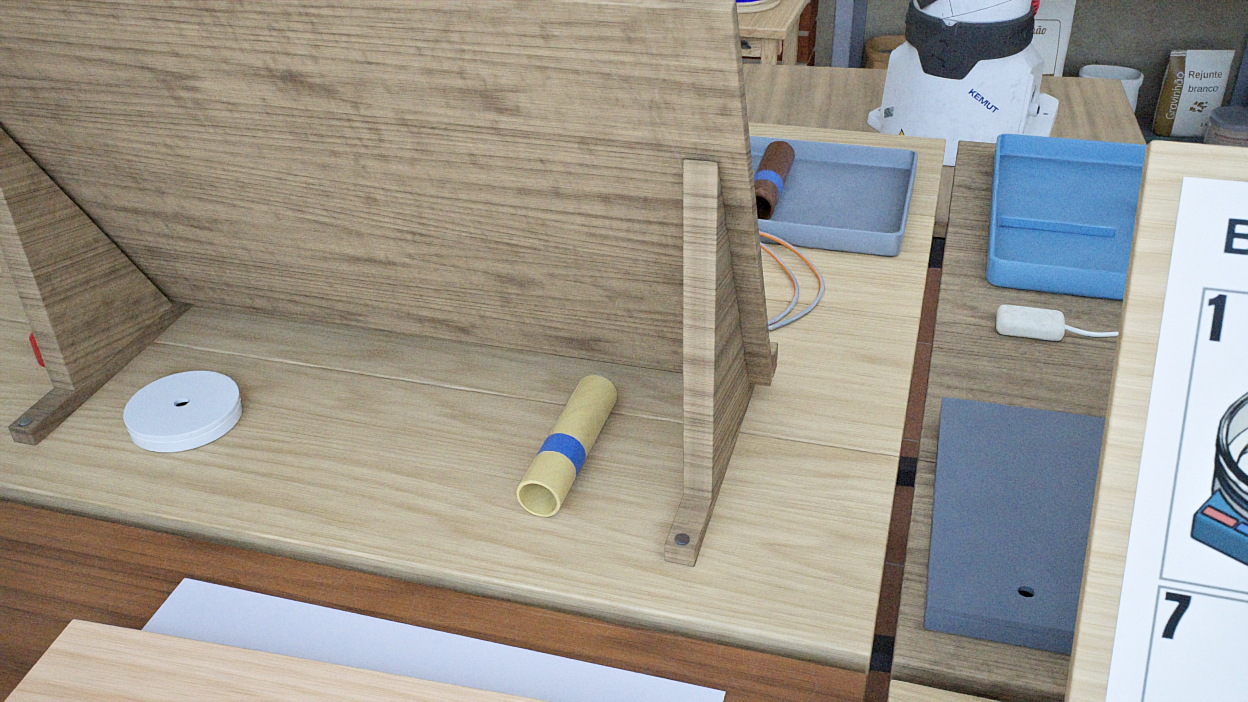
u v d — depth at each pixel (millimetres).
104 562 604
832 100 1305
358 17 482
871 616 558
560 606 582
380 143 562
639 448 669
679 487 640
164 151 619
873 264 836
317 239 667
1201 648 338
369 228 640
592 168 538
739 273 589
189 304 811
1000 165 957
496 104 512
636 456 663
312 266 699
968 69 1109
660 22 442
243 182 628
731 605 566
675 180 531
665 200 547
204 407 694
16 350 775
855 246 844
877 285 811
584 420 653
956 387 709
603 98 491
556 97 498
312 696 505
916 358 2130
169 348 771
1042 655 535
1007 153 971
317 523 624
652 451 666
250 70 534
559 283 644
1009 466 622
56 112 610
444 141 548
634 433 681
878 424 681
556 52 472
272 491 647
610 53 464
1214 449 336
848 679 527
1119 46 2596
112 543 616
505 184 568
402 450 674
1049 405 691
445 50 488
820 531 607
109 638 537
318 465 665
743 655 540
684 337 561
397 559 600
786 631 551
